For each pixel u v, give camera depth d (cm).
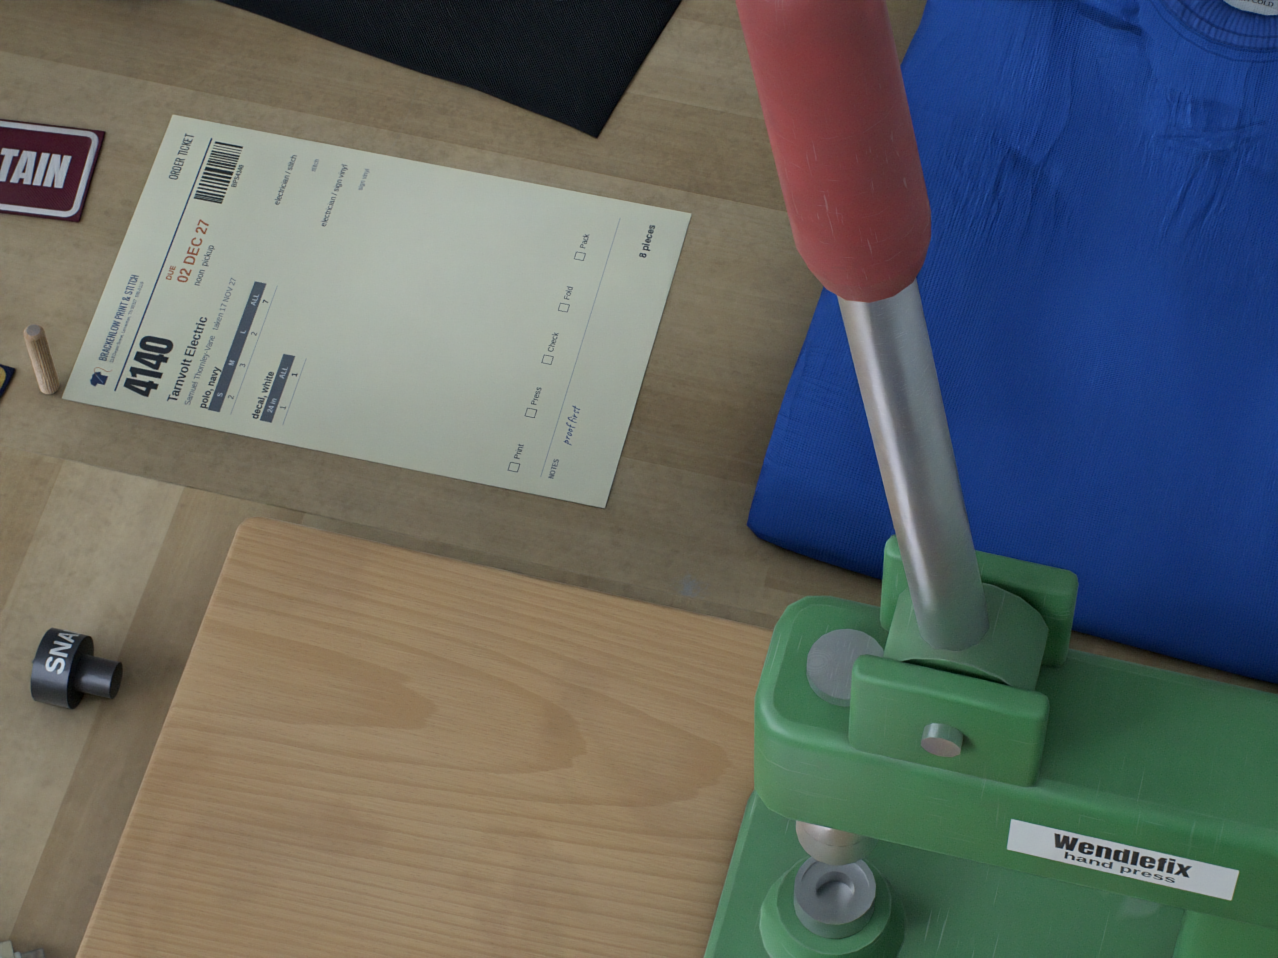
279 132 146.2
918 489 84.6
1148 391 135.9
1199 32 141.6
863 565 134.4
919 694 90.3
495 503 137.1
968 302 137.5
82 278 142.6
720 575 135.3
